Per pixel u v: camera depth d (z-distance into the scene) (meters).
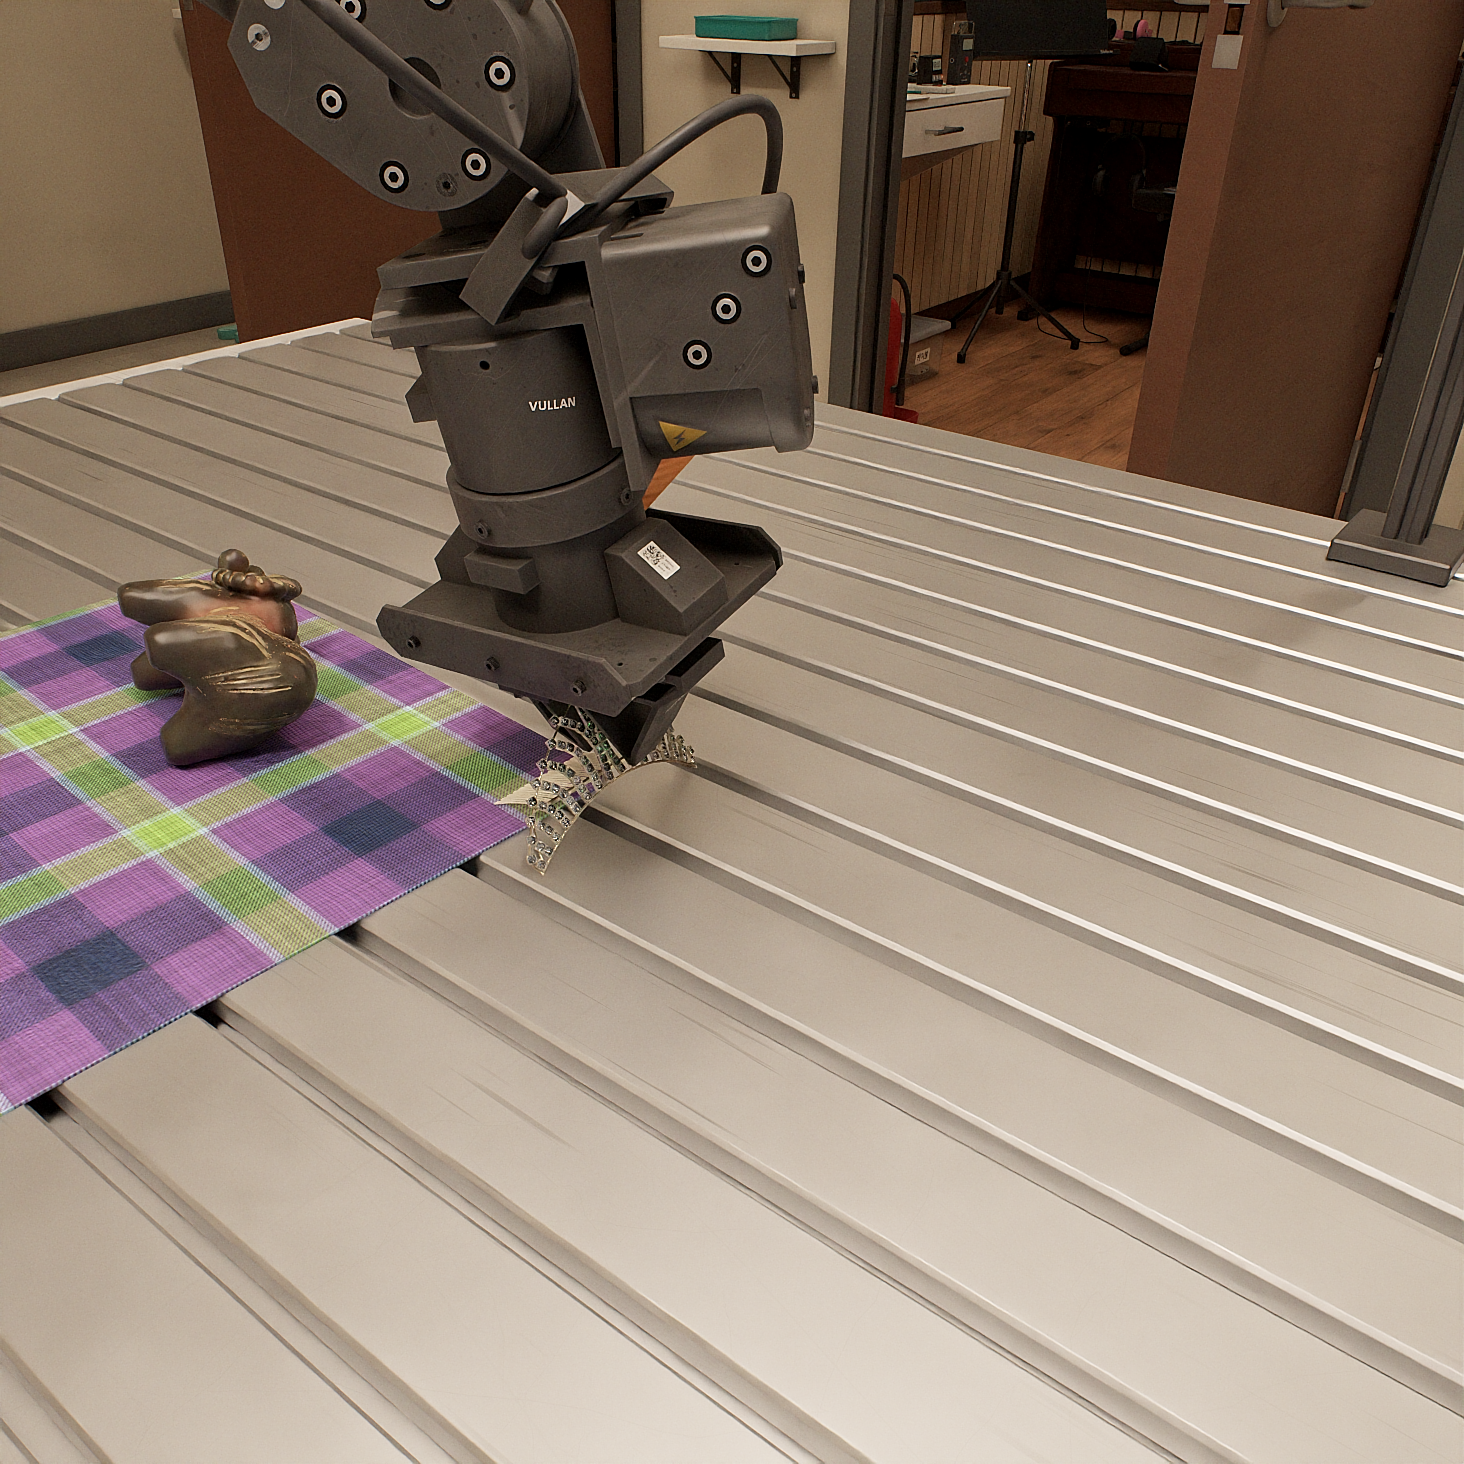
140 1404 0.283
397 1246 0.319
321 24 0.328
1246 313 1.601
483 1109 0.357
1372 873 0.465
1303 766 0.518
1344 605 0.647
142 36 3.732
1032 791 0.498
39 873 0.443
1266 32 1.338
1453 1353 0.298
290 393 0.933
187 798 0.483
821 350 3.048
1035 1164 0.348
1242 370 1.668
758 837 0.469
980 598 0.648
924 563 0.685
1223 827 0.479
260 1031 0.385
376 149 0.342
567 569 0.408
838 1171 0.340
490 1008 0.395
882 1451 0.276
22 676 0.563
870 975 0.406
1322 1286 0.313
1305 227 1.689
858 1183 0.337
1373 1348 0.304
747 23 2.678
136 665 0.536
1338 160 1.713
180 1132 0.348
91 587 0.645
